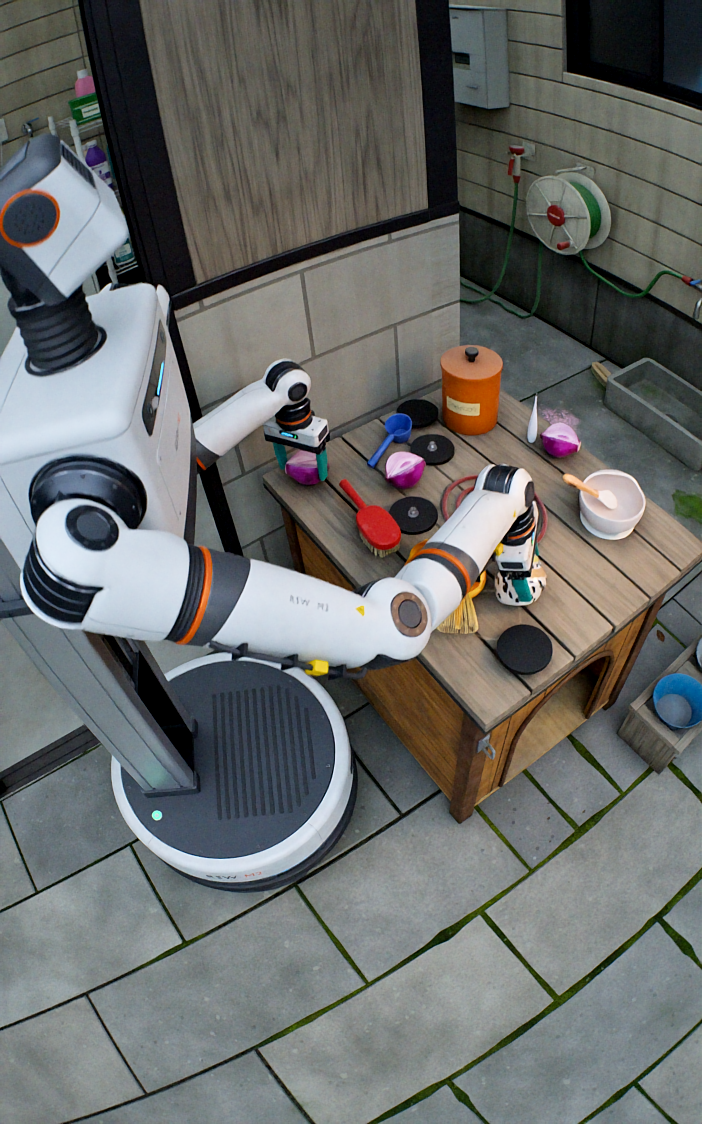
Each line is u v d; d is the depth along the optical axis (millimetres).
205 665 1524
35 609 549
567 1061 1083
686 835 1391
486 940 1304
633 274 2232
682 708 1486
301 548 1494
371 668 735
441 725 1265
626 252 2197
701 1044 1037
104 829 1536
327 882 1428
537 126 2157
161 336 719
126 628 560
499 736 1218
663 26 1428
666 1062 1029
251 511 1494
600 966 1220
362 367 1406
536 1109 1015
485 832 1473
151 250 974
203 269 1051
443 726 1257
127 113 784
